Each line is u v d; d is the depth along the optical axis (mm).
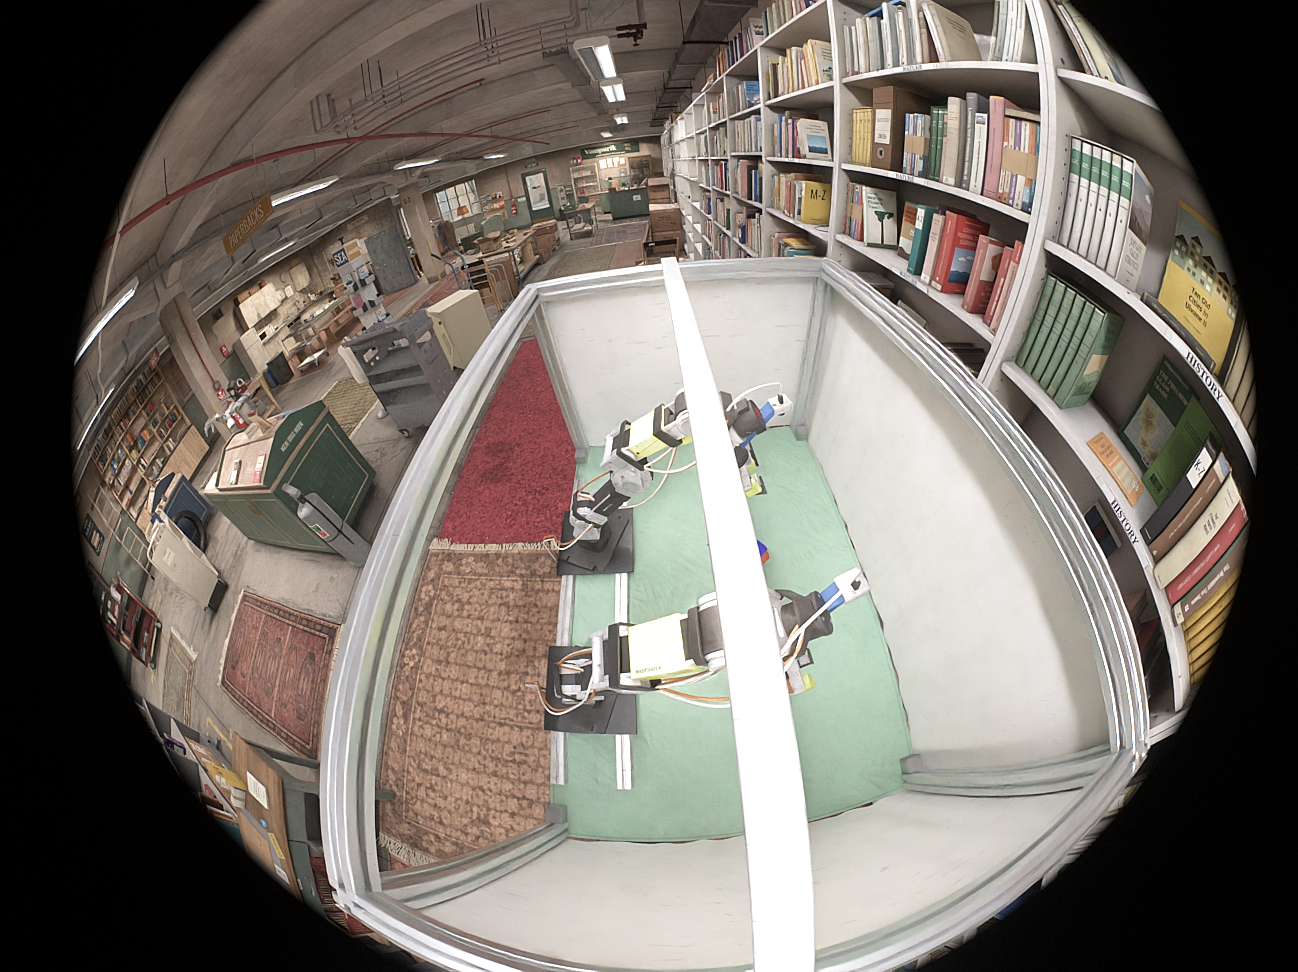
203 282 1689
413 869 99
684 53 2062
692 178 3891
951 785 263
